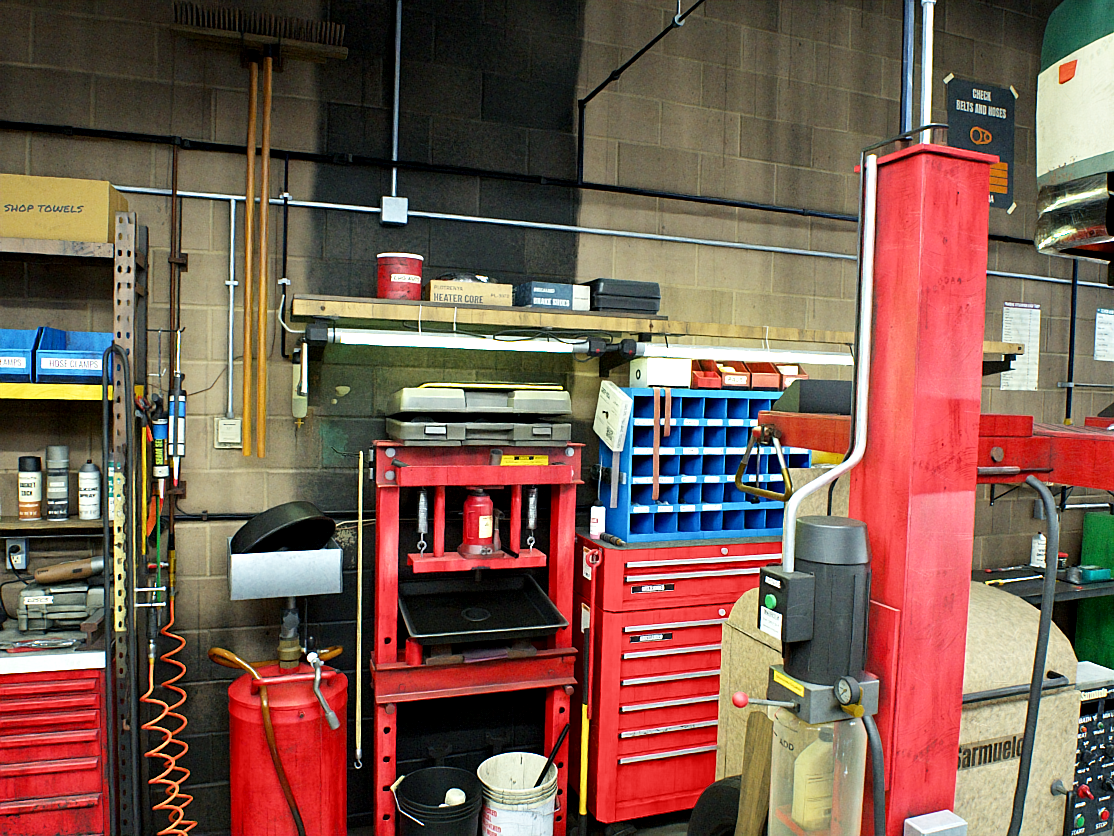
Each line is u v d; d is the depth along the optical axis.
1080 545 4.596
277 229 3.030
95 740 2.487
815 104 3.810
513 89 3.308
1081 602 4.469
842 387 2.764
